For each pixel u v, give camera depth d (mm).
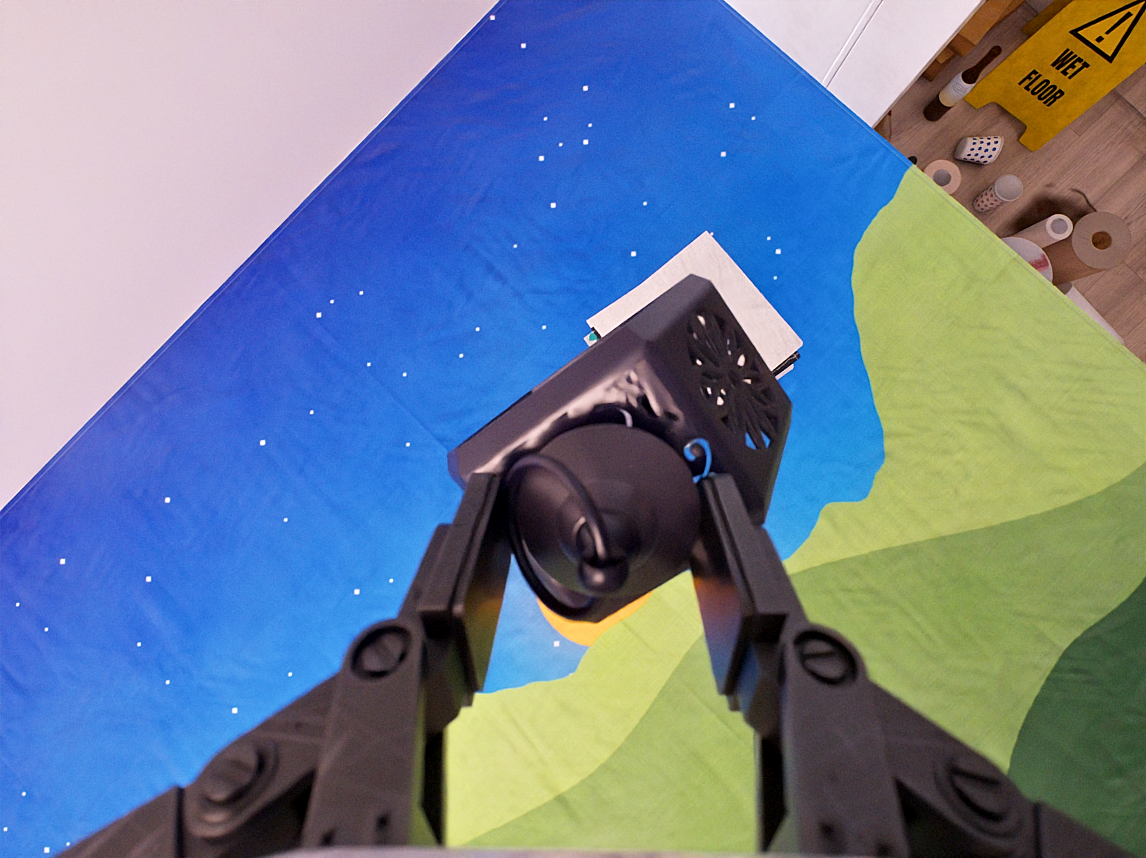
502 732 472
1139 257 1343
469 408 490
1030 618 460
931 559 466
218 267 487
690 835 461
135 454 499
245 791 59
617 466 99
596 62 504
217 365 501
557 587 129
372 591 483
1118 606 458
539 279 494
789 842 55
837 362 479
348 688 66
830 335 481
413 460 489
